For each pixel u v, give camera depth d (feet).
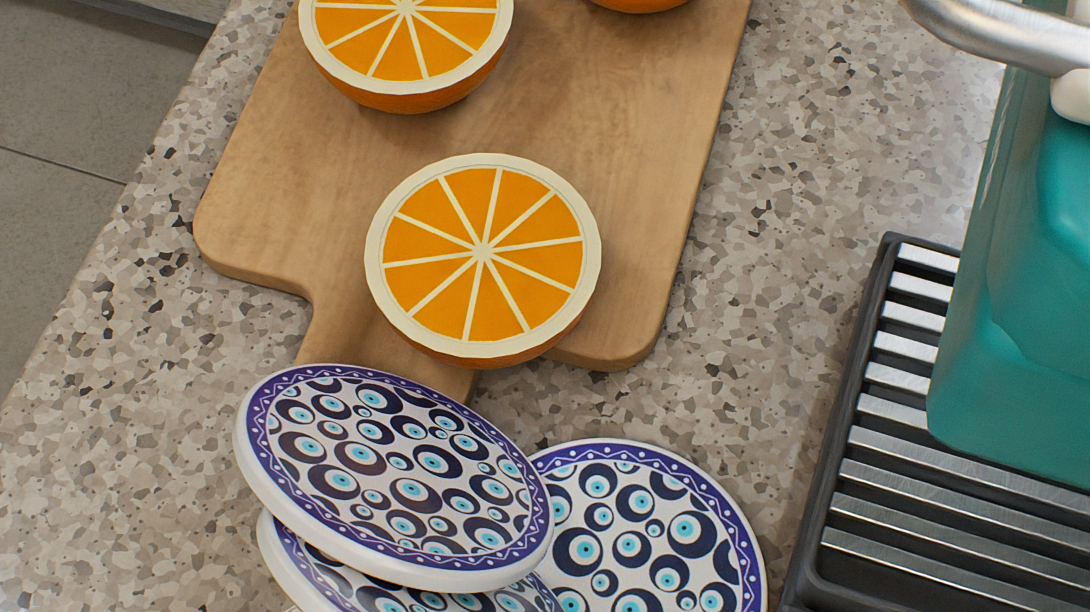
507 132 1.770
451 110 1.786
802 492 1.585
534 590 1.456
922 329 1.506
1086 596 1.438
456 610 1.334
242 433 1.364
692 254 1.730
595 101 1.789
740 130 1.813
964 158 1.788
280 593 1.540
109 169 5.361
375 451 1.429
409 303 1.523
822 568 1.456
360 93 1.668
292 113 1.788
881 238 1.622
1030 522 1.400
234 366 1.668
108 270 1.732
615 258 1.683
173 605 1.536
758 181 1.777
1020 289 0.842
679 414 1.631
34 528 1.579
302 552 1.289
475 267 1.542
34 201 5.300
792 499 1.581
